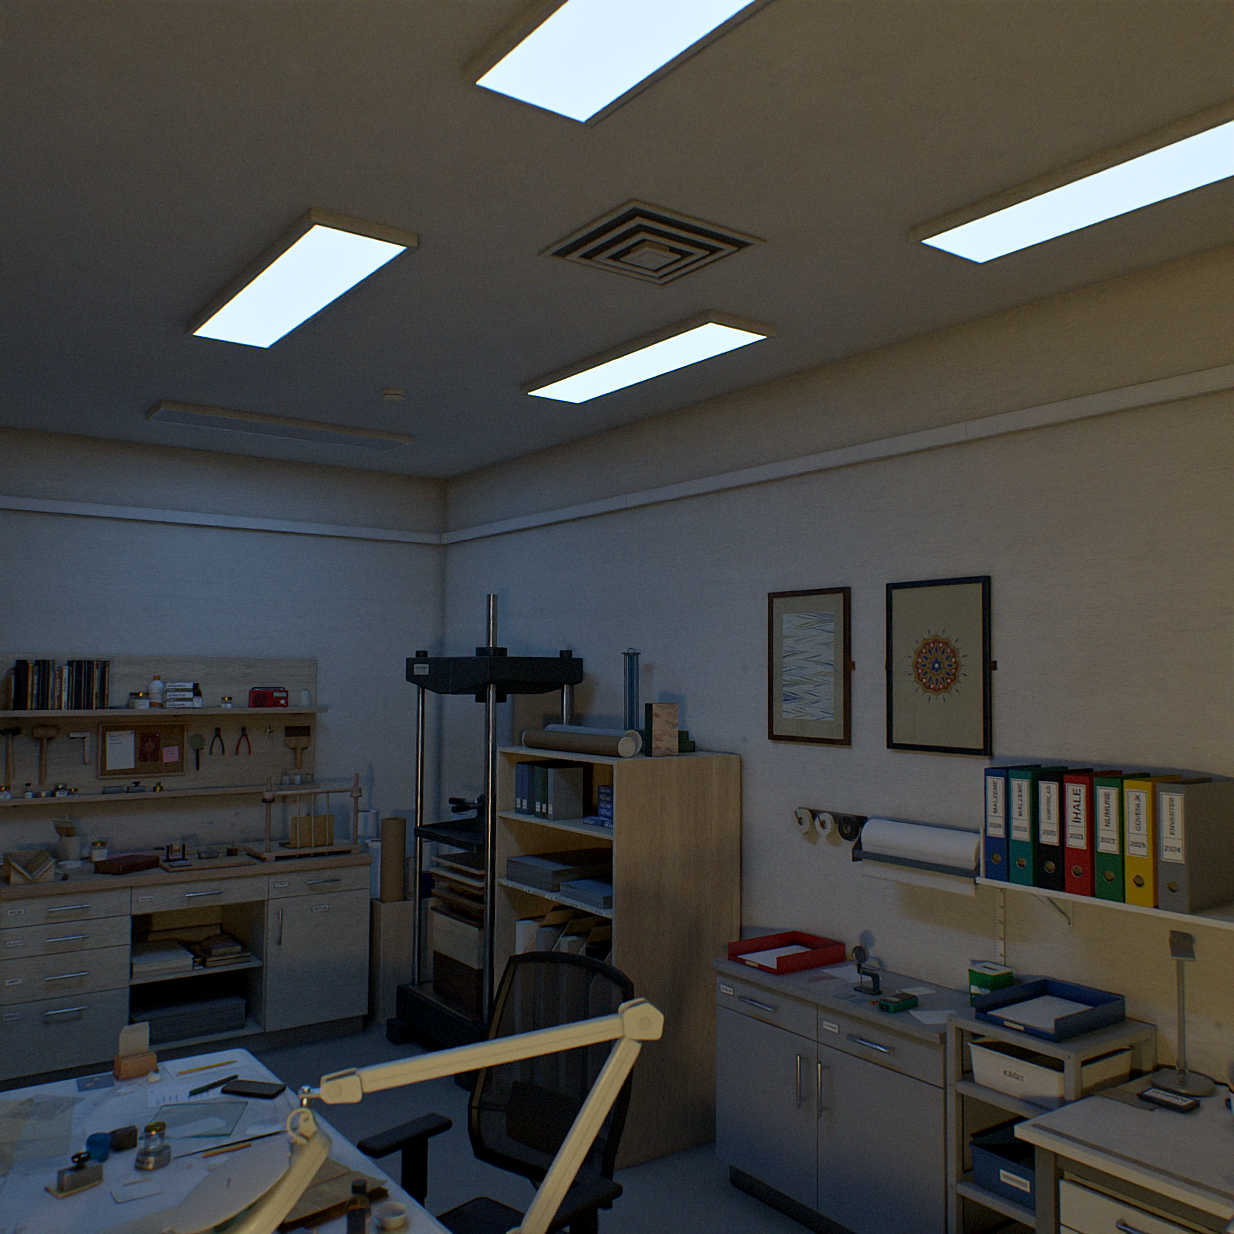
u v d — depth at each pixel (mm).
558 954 2916
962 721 3656
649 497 5037
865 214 2845
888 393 3975
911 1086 3290
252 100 2301
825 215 2853
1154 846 2838
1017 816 3150
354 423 5279
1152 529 3167
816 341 3928
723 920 4436
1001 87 2227
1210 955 2994
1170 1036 3074
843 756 4086
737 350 4044
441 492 6781
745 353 4081
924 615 3798
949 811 3697
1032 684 3462
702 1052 4348
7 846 5358
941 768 3730
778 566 4400
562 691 5285
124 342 4005
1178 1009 2972
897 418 3938
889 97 2269
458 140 2467
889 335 3853
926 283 3341
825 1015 3577
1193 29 2023
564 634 5645
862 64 2148
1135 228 2920
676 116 2353
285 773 6140
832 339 3903
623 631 5232
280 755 6127
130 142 2488
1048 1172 2631
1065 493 3394
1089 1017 3032
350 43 2090
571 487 5642
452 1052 1879
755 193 2726
